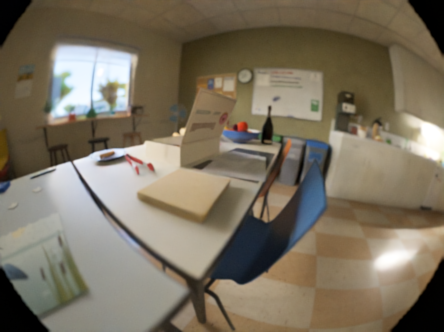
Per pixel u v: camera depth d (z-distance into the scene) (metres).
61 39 0.672
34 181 0.219
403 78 0.737
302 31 1.643
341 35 1.311
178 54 2.793
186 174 0.394
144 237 0.186
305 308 0.410
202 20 1.854
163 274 0.132
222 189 0.324
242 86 2.434
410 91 0.709
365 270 0.480
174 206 0.249
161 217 0.240
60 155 1.213
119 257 0.138
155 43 2.172
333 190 1.549
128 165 0.480
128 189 0.320
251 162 0.597
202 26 2.062
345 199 1.531
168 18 1.691
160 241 0.185
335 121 1.744
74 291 0.055
